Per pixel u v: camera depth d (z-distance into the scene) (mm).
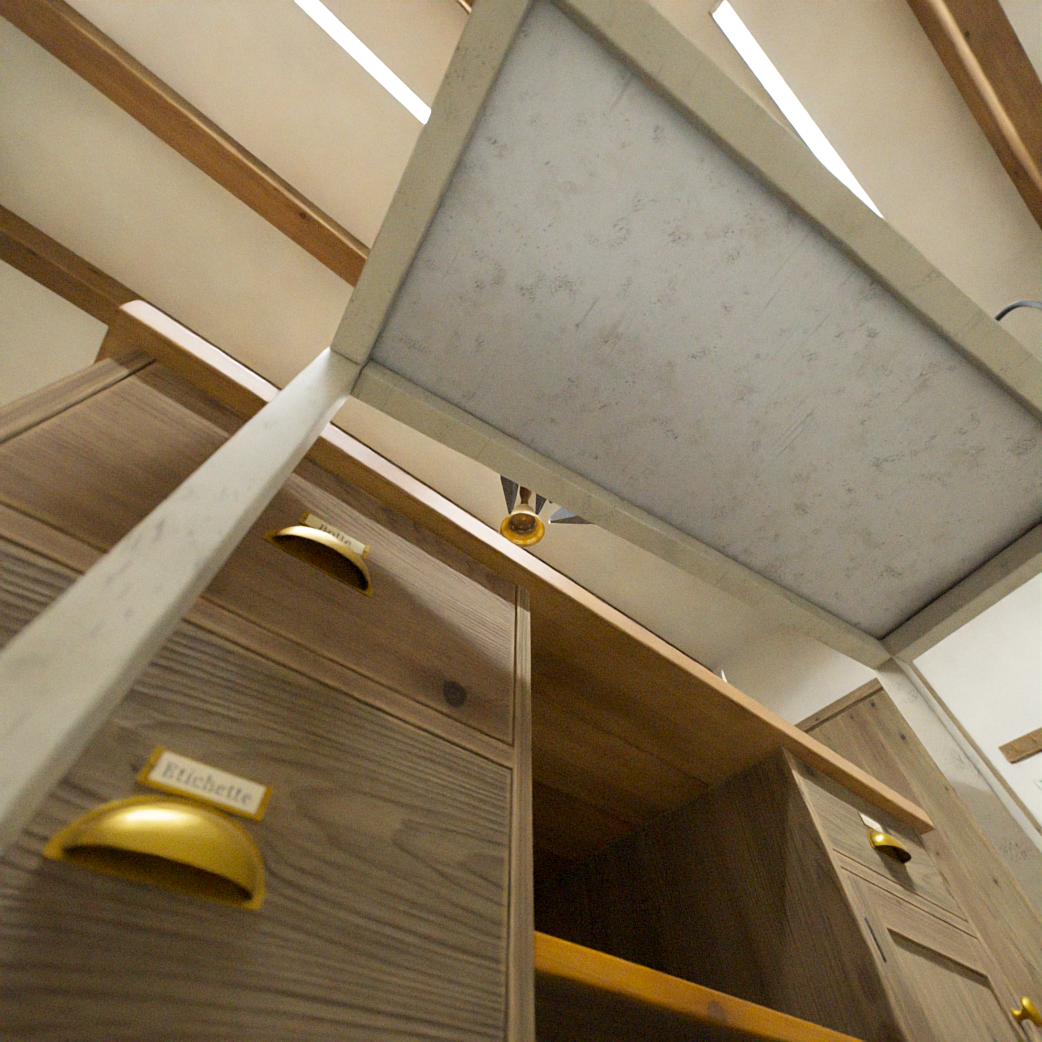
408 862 352
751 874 796
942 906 867
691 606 3399
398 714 425
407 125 2038
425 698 454
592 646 735
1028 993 1872
